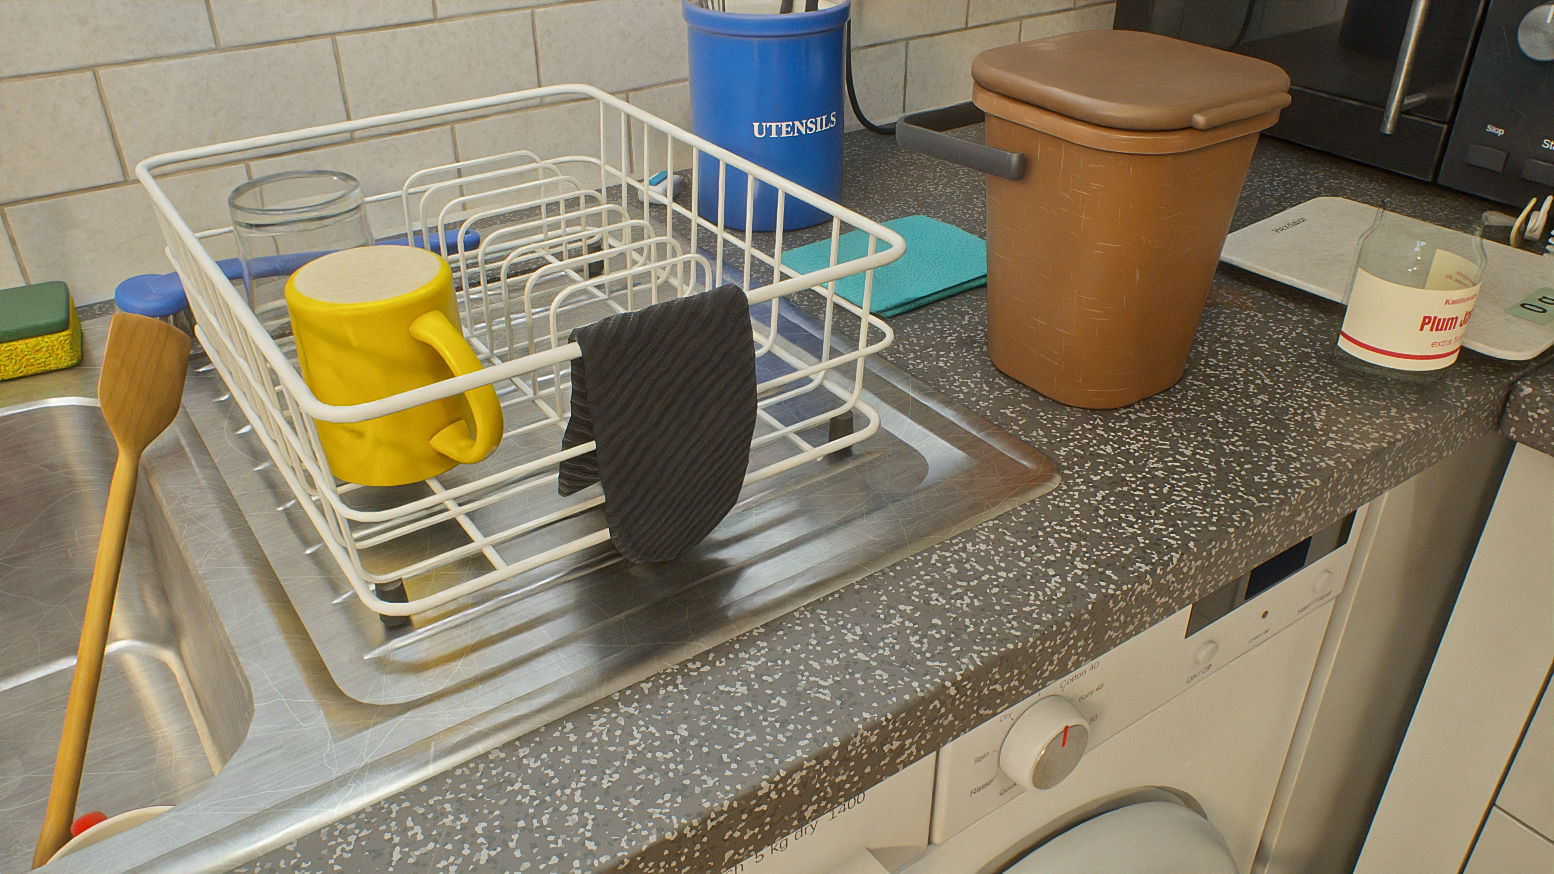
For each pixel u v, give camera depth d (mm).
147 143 785
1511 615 795
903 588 543
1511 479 767
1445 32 913
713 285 820
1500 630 804
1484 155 913
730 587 540
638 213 932
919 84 1151
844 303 632
